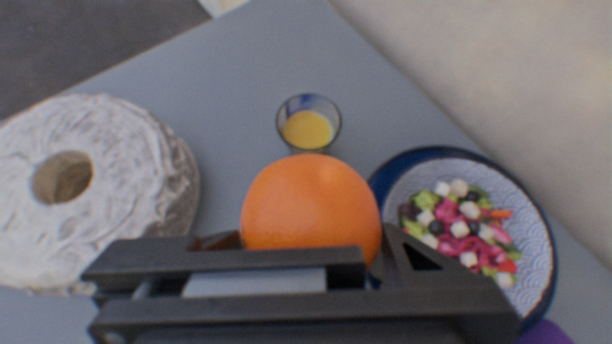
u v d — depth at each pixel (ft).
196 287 0.265
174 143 1.311
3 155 1.206
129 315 0.234
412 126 1.664
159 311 0.235
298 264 0.271
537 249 1.274
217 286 0.264
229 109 1.683
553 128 1.391
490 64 1.465
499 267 1.271
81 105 1.299
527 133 1.516
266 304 0.233
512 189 1.352
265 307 0.230
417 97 1.738
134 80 1.745
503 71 1.431
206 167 1.547
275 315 0.223
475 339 0.227
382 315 0.217
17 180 1.169
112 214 1.125
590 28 1.071
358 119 1.674
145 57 1.811
